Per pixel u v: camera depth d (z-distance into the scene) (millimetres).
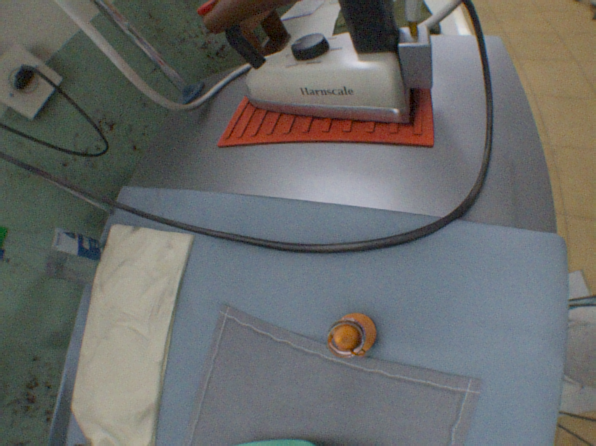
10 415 209
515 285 102
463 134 165
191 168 304
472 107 169
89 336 259
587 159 629
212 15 164
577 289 452
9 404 212
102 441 173
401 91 158
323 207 183
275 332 158
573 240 582
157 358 187
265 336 159
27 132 240
